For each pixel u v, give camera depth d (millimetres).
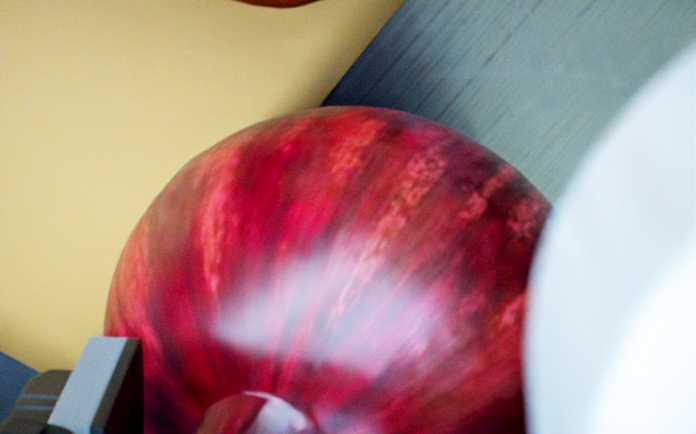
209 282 236
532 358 57
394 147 241
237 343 232
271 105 282
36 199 281
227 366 233
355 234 231
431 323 227
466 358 228
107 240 287
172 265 241
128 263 253
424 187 236
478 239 234
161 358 241
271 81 280
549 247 56
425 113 288
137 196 285
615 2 286
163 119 279
